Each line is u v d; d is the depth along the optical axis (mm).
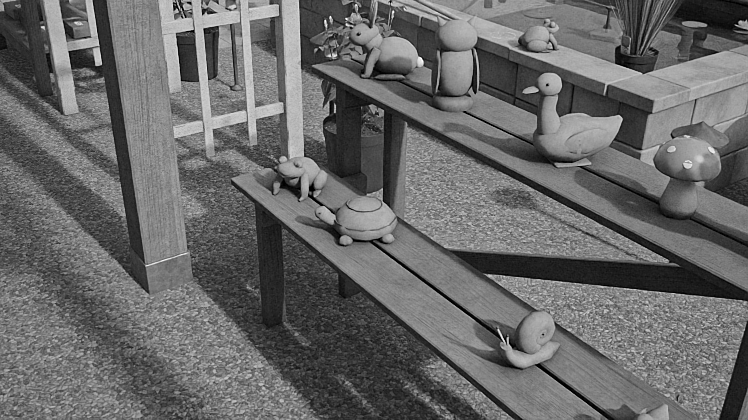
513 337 1632
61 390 2141
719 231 1464
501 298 1753
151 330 2375
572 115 1719
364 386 2168
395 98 2035
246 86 2946
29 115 3840
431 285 1806
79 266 2677
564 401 1467
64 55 3718
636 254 2780
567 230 2921
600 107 2892
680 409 1451
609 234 2899
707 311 2487
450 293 1768
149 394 2132
